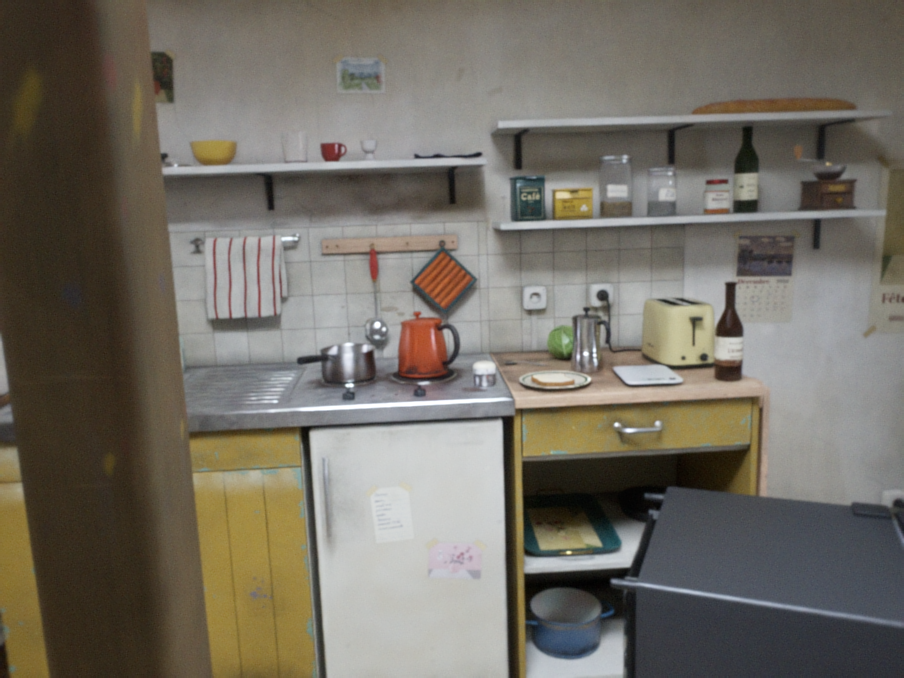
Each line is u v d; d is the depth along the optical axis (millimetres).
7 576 1945
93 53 152
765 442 2044
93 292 159
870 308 2565
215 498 1943
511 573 2171
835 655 1346
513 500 2048
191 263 2396
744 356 2569
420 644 2042
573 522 2351
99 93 153
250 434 1920
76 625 171
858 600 1374
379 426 1933
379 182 2396
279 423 1897
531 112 2388
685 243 2490
